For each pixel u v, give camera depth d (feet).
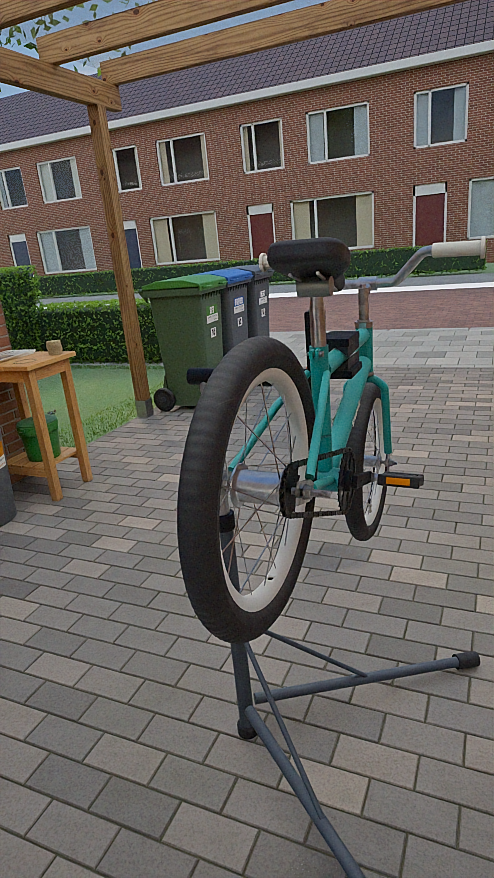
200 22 9.721
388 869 3.845
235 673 4.762
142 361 14.391
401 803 4.274
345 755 4.710
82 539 8.718
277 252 2.691
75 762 4.892
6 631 6.707
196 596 1.898
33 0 8.663
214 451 1.833
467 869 3.799
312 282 2.856
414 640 5.942
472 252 3.600
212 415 1.862
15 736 5.212
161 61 12.193
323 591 6.893
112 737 5.099
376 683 5.428
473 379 15.385
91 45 10.617
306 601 6.759
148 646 6.228
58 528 9.164
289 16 10.920
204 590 1.880
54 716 5.395
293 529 2.762
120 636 6.432
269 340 2.245
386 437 4.305
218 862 3.989
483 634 5.929
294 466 2.333
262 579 7.254
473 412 12.770
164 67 12.212
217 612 1.948
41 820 4.406
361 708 5.156
